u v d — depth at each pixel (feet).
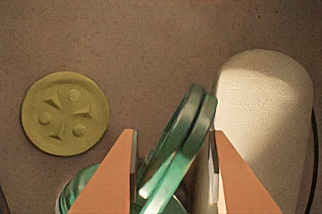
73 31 1.403
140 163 1.385
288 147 1.393
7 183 1.429
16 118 1.410
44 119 1.398
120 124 1.453
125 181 0.803
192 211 1.433
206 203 1.406
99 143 1.451
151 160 0.915
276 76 1.373
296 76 1.381
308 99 1.397
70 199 0.927
